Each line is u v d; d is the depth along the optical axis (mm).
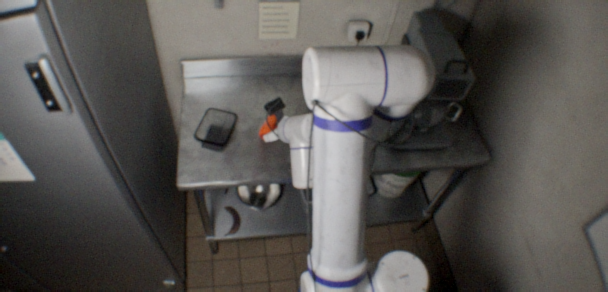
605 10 971
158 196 1512
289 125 1318
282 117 1418
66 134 799
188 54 1689
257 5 1546
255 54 1755
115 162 1020
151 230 1388
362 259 946
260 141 1583
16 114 717
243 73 1803
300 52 1788
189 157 1498
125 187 1077
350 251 896
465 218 1934
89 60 826
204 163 1488
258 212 2090
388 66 760
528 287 1422
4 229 1118
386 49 782
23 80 652
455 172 1829
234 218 2016
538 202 1385
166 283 1674
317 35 1722
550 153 1314
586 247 1113
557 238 1270
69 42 708
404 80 769
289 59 1778
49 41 617
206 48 1680
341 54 754
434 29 1484
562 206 1250
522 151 1479
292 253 2221
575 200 1183
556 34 1228
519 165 1501
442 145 1625
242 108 1684
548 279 1303
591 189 1105
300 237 2287
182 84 1827
